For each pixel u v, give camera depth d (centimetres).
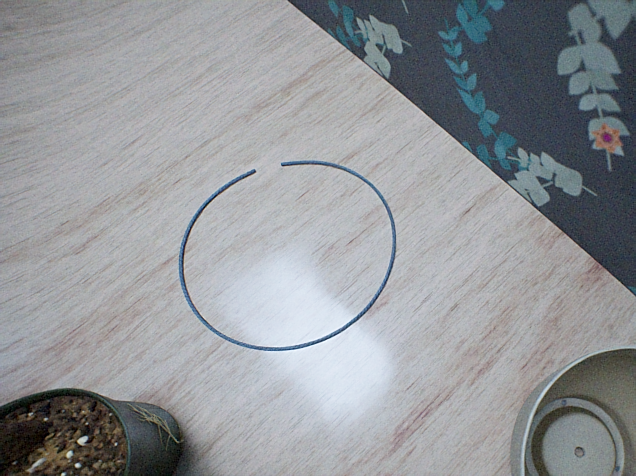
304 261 39.3
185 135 43.4
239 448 34.4
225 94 45.0
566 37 25.1
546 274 38.9
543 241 39.9
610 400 33.6
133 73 45.9
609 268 38.5
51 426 26.5
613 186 30.9
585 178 32.7
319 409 35.3
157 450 29.8
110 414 26.7
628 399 32.6
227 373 36.2
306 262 39.2
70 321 37.5
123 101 44.7
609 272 38.9
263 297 38.2
